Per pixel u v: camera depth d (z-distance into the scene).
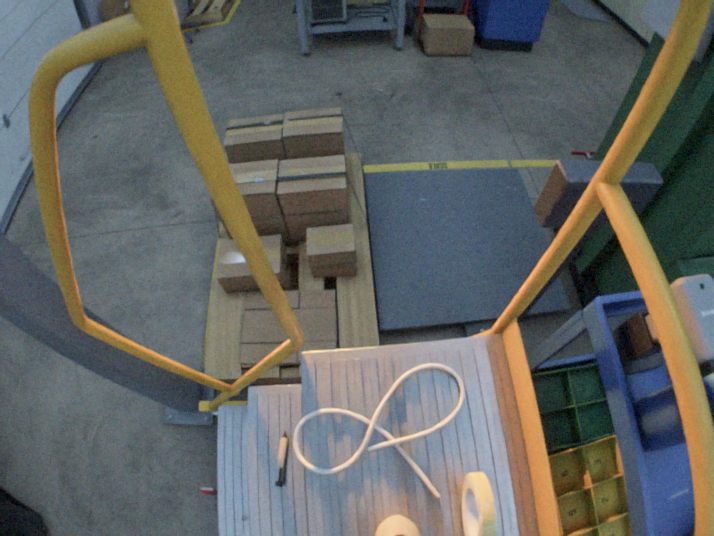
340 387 0.605
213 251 1.594
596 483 0.640
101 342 0.727
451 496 0.513
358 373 0.618
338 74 2.315
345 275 1.389
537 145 1.975
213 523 1.028
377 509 0.506
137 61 2.609
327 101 2.152
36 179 0.239
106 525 0.961
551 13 3.112
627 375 0.443
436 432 0.569
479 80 2.306
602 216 0.632
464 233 1.566
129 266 1.550
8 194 1.701
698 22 0.166
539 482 0.490
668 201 0.986
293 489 0.717
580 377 0.787
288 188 1.239
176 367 0.717
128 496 1.040
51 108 0.196
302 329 1.268
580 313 0.515
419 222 1.594
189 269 1.545
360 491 0.520
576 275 1.493
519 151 1.947
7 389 1.181
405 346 0.646
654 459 0.384
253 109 2.125
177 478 1.100
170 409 1.220
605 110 2.214
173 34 0.177
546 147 1.969
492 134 2.009
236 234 0.340
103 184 1.831
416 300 1.405
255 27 2.773
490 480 0.526
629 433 0.386
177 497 1.064
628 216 0.302
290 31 2.695
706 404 0.210
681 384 0.227
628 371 0.441
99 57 0.172
